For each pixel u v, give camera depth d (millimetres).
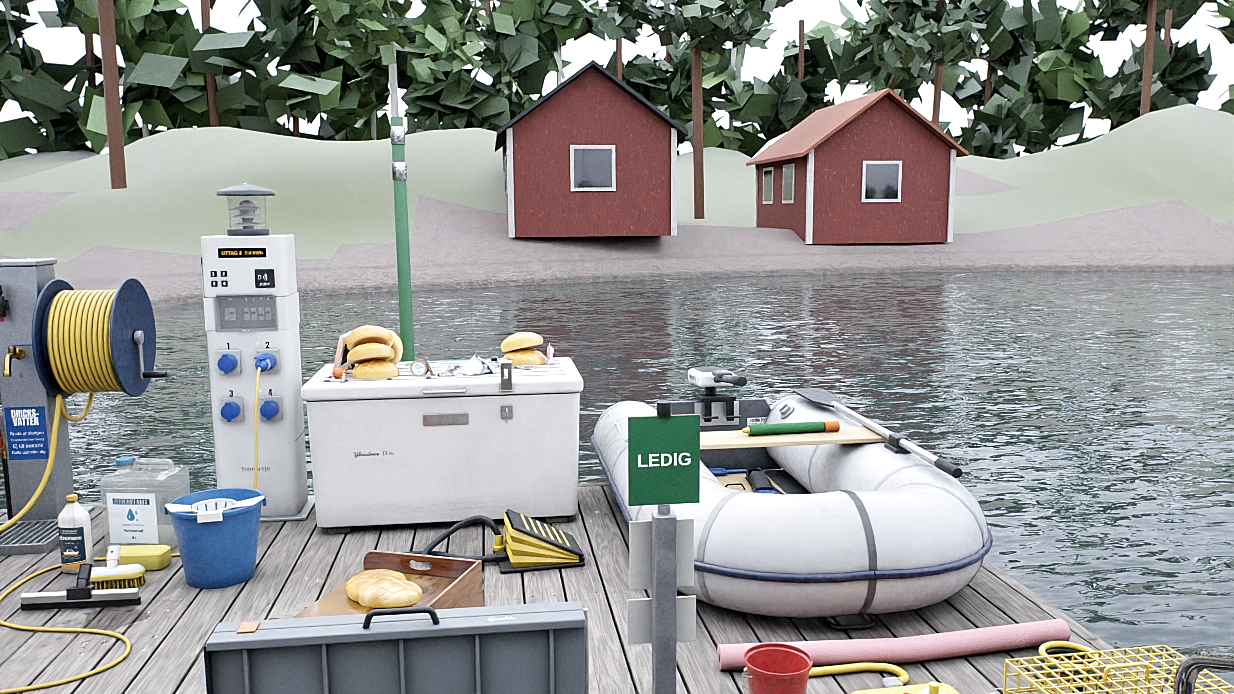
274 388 3576
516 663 1950
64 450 3656
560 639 1956
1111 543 4595
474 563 2762
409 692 1929
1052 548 4534
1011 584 2958
